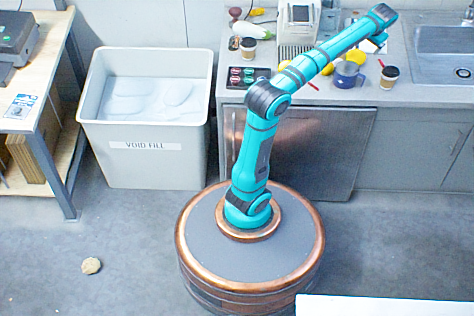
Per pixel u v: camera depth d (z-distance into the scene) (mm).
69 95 3446
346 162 2793
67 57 3179
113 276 2903
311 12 2394
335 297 2057
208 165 3315
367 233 3022
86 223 3096
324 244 2532
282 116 2530
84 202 3178
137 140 2814
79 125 3293
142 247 3000
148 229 3065
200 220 2596
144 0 2821
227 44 2642
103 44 3082
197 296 2673
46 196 3208
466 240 2985
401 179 2962
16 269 2939
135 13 2892
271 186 2701
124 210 3141
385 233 3020
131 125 2711
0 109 2439
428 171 2889
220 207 2581
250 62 2567
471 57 2789
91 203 3173
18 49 2511
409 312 2018
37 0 2786
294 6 2402
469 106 2410
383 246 2974
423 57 2797
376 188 3166
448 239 2991
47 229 3079
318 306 2038
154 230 3060
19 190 3026
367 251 2958
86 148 3411
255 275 2427
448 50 2793
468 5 2650
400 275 2874
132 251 2987
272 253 2488
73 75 3298
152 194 3201
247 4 2792
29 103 2454
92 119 2919
